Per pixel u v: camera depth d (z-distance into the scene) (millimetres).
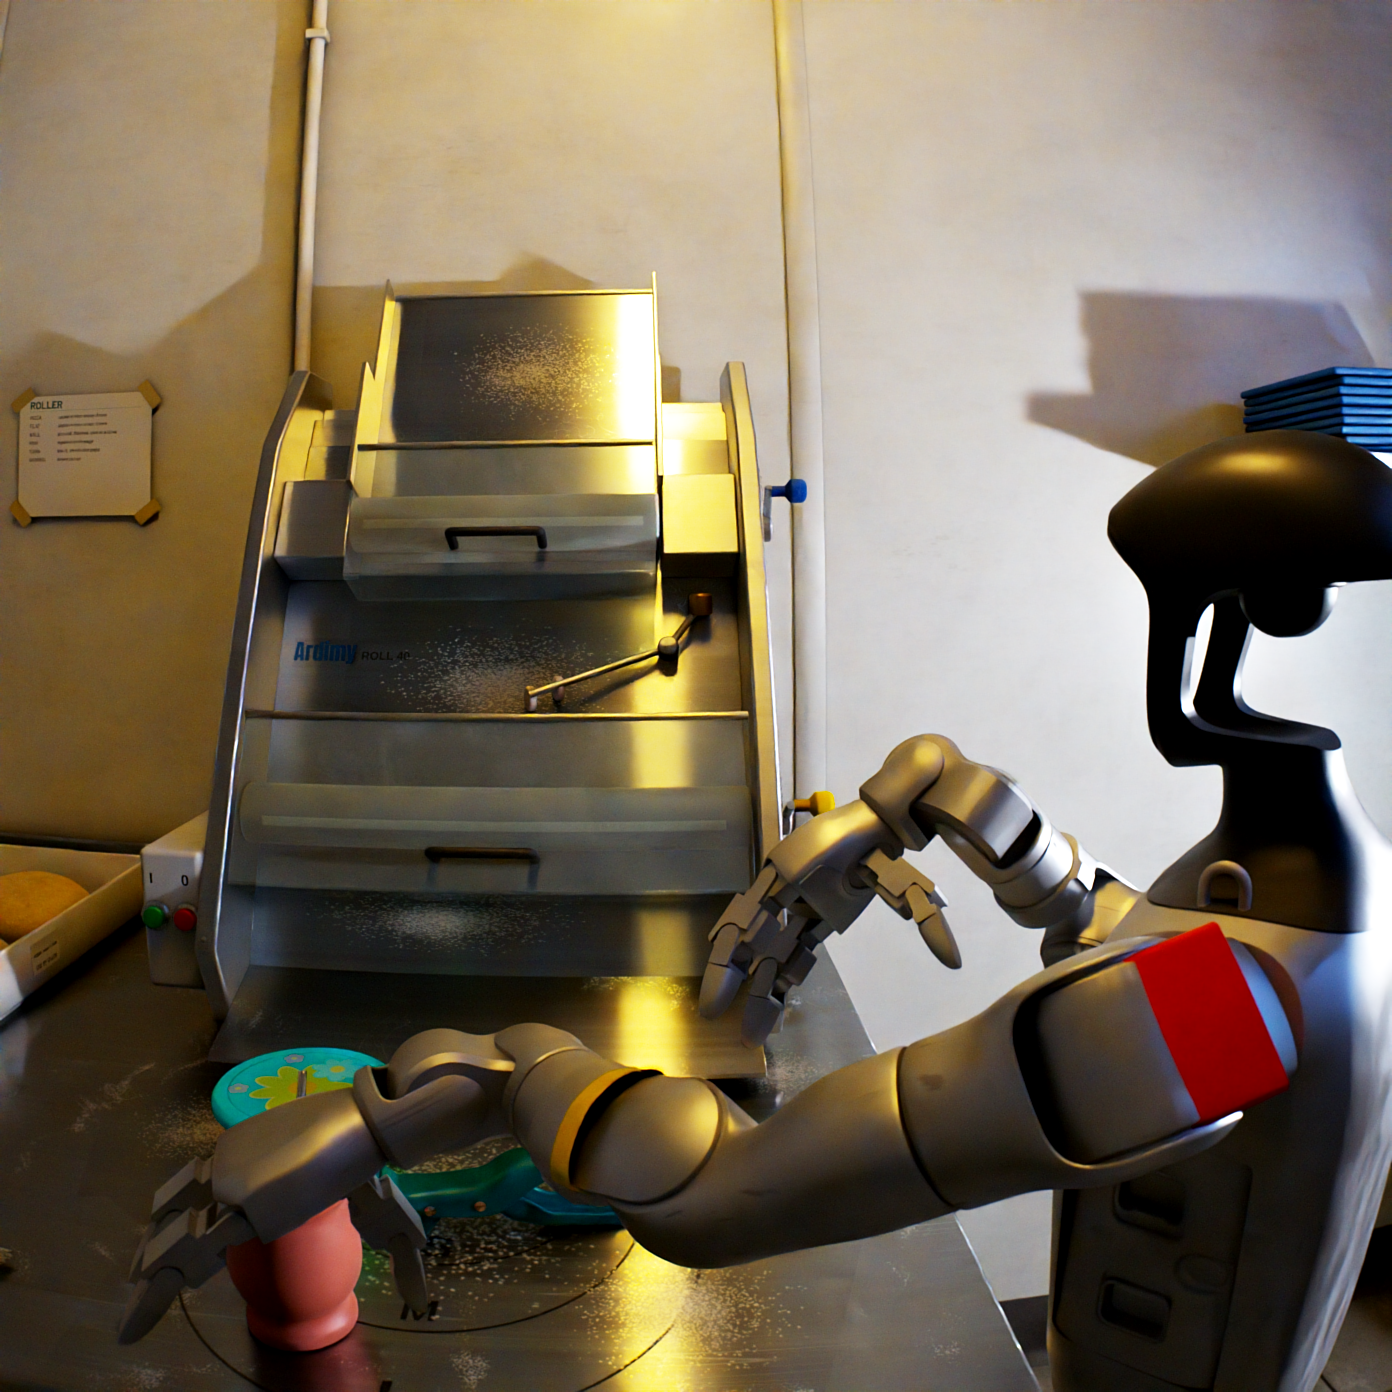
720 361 1367
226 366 1376
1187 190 1368
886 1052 364
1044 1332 1308
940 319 1366
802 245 1369
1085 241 1367
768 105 1379
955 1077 328
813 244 1368
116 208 1387
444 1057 486
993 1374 475
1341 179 1366
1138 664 1346
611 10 1387
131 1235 602
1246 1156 321
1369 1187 339
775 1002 654
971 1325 521
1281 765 390
